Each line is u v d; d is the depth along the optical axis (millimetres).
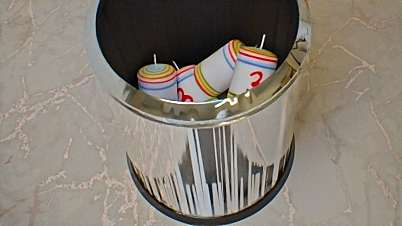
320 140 827
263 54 686
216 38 788
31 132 843
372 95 866
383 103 858
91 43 563
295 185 791
